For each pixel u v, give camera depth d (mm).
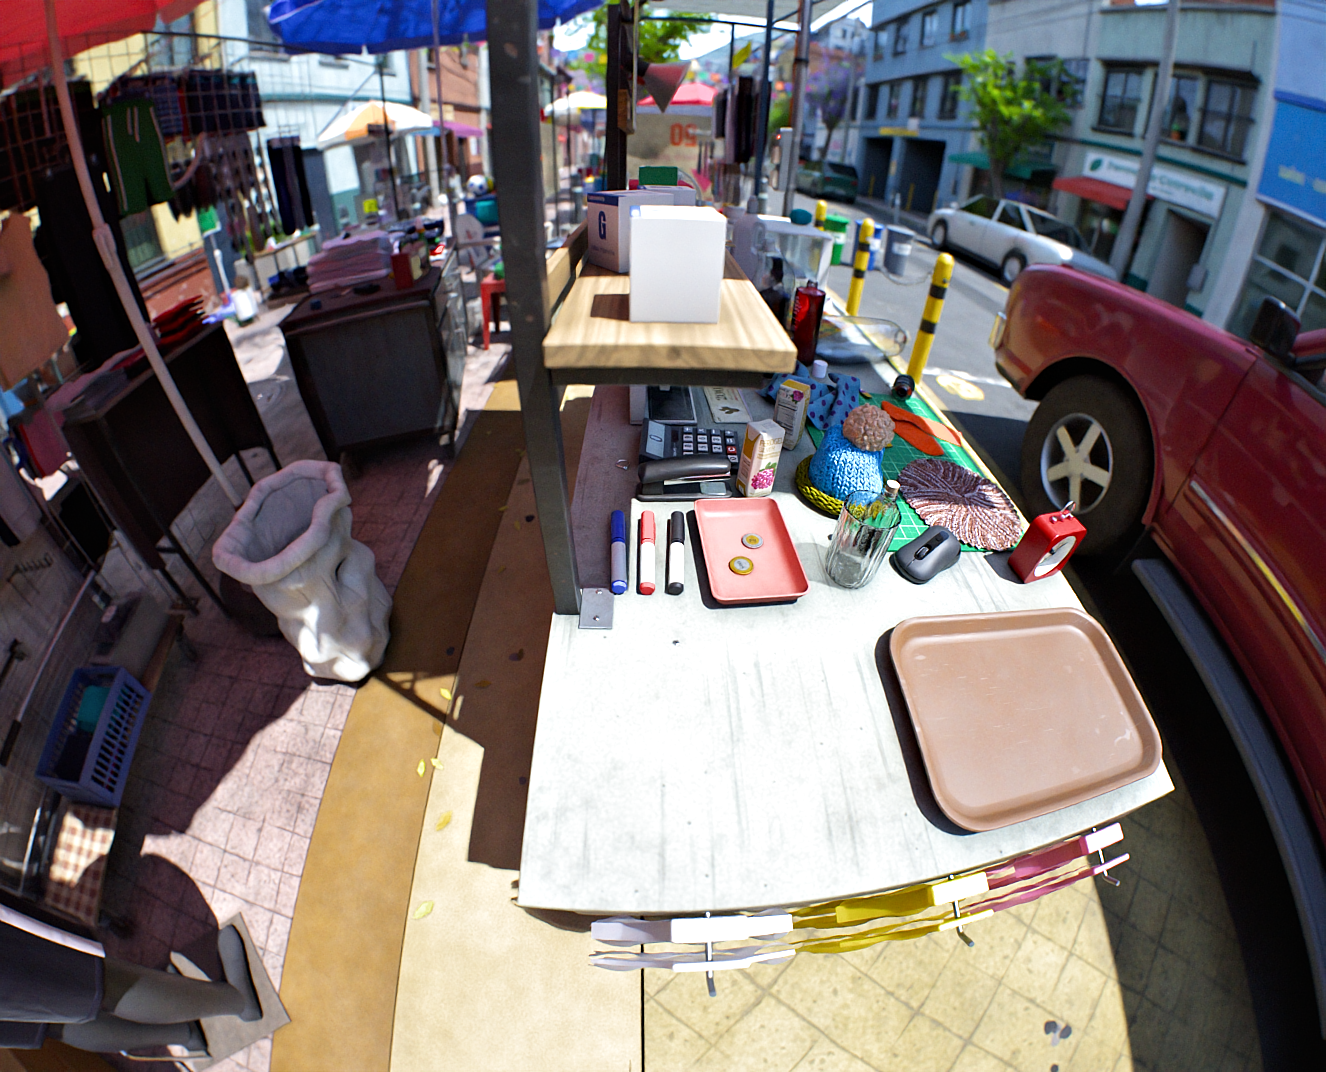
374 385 1678
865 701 445
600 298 368
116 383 820
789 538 579
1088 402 1438
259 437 1555
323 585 991
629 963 366
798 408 701
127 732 809
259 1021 541
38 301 595
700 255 293
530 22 172
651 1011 716
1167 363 1018
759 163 1676
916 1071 566
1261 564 714
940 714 426
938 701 437
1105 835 331
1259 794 567
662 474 624
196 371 1287
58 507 868
